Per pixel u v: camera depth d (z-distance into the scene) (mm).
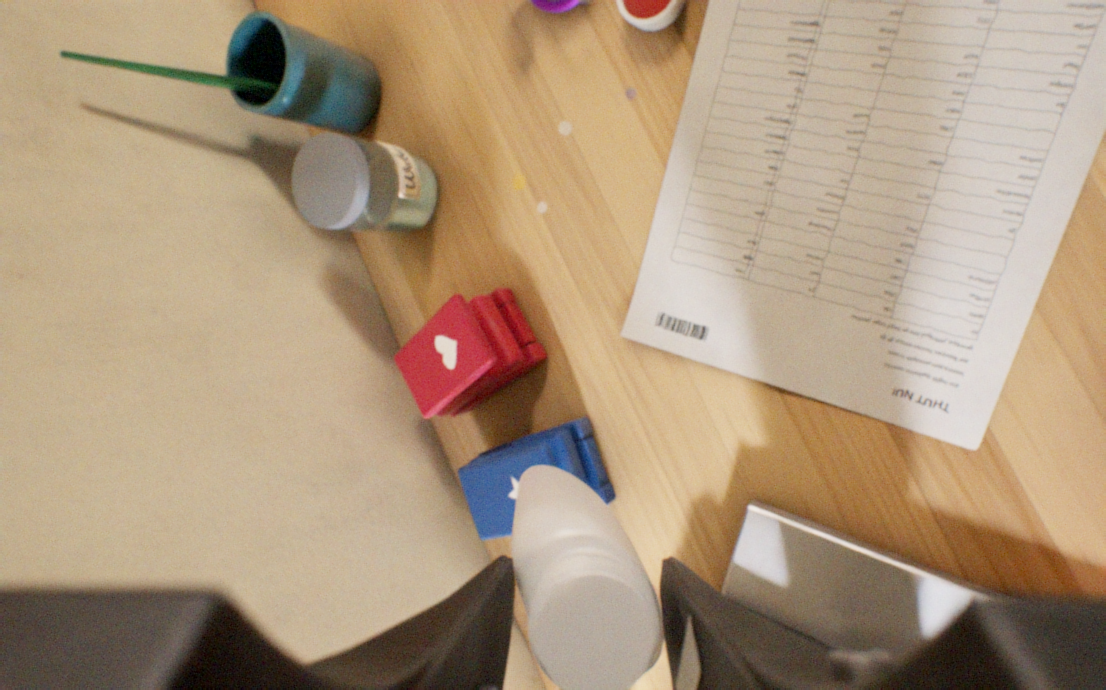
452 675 87
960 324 346
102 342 346
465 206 489
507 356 436
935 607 350
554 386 466
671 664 130
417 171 475
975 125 336
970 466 350
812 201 375
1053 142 322
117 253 375
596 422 453
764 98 383
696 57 399
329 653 370
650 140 418
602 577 118
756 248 392
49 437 307
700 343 412
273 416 410
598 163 436
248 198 473
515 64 460
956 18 336
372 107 513
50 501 297
